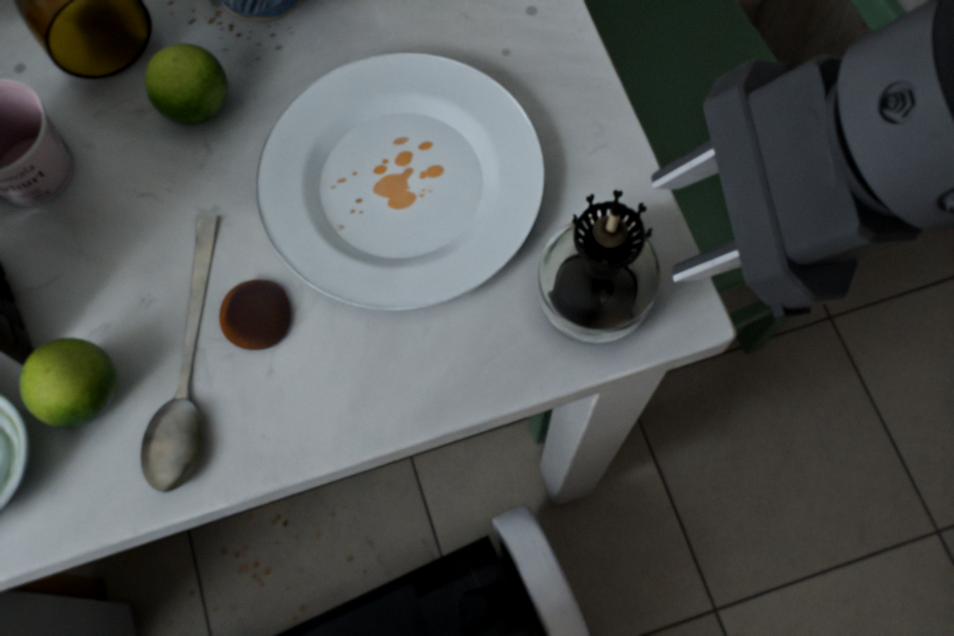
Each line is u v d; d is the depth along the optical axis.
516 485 1.313
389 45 0.695
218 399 0.601
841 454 1.312
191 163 0.665
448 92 0.660
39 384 0.552
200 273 0.632
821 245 0.397
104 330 0.621
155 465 0.583
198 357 0.612
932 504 1.283
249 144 0.669
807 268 0.417
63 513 0.578
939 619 1.230
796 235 0.406
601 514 1.294
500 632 1.043
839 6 1.207
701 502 1.295
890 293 1.396
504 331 0.611
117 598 1.277
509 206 0.625
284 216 0.628
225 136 0.672
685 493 1.300
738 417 1.336
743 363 1.365
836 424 1.328
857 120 0.357
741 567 1.262
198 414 0.592
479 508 1.303
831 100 0.385
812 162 0.397
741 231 0.429
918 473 1.299
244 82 0.688
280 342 0.614
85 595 1.211
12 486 0.562
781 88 0.408
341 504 1.312
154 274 0.635
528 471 1.319
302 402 0.598
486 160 0.646
